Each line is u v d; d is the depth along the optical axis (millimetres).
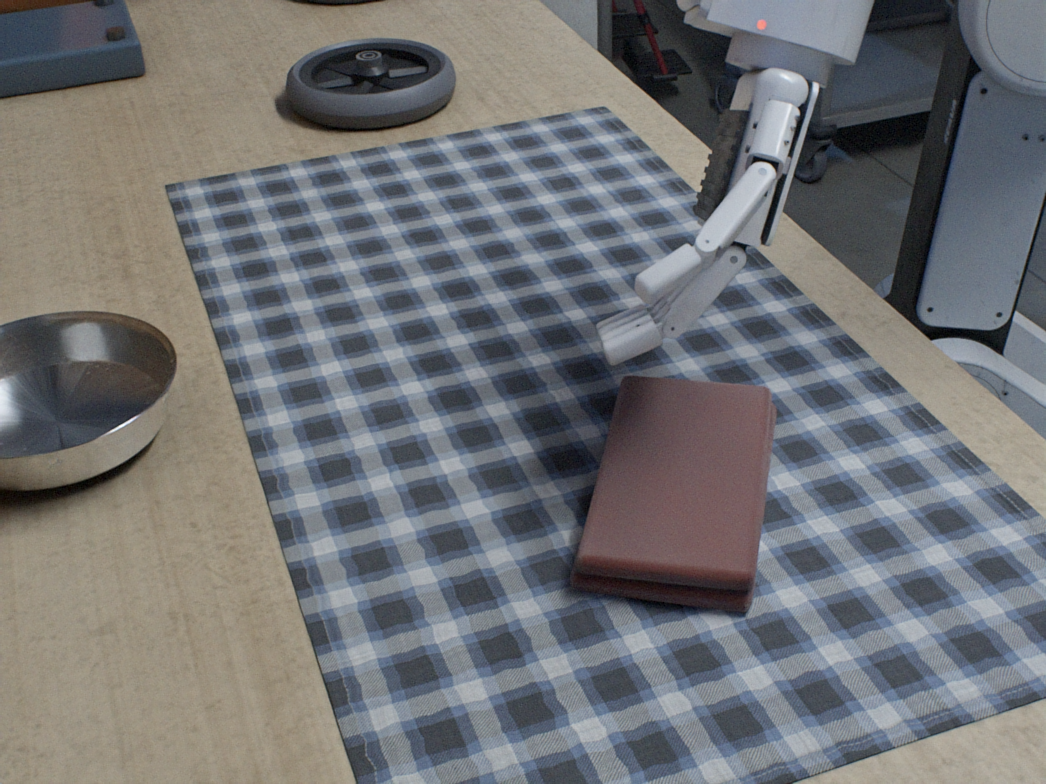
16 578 704
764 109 626
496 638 655
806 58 660
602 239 981
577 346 865
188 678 642
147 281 955
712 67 3629
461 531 721
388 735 608
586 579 672
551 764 592
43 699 634
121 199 1063
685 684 627
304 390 835
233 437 799
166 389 768
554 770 589
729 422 752
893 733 599
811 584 679
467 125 1157
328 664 645
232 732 614
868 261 2751
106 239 1009
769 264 943
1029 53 1149
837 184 3038
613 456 730
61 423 796
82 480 770
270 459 779
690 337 869
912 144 3195
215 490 759
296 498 749
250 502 749
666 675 632
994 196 1284
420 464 770
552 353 860
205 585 695
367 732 610
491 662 643
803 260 948
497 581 688
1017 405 1367
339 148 1127
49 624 675
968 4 1136
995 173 1270
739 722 607
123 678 644
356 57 1184
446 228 1003
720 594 659
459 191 1052
